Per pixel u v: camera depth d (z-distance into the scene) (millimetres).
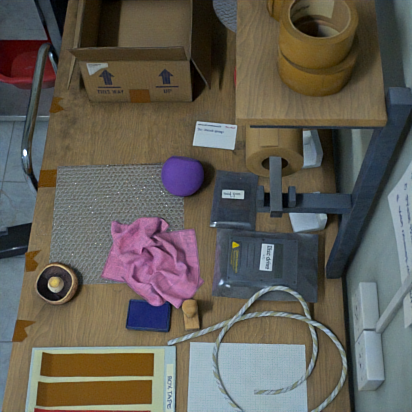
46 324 1428
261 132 1176
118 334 1414
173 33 1777
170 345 1401
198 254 1492
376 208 1187
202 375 1370
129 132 1644
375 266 1189
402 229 984
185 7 1817
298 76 896
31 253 1504
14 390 1367
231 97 1684
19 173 2506
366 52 955
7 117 2388
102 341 1408
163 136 1636
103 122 1659
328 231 1509
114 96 1661
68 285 1437
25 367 1388
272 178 1167
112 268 1478
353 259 1401
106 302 1447
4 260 2347
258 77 939
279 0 947
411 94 897
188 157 1607
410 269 945
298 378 1362
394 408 1038
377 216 1178
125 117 1665
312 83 897
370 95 921
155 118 1661
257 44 966
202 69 1598
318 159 1554
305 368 1371
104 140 1635
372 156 1006
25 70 2468
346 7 870
